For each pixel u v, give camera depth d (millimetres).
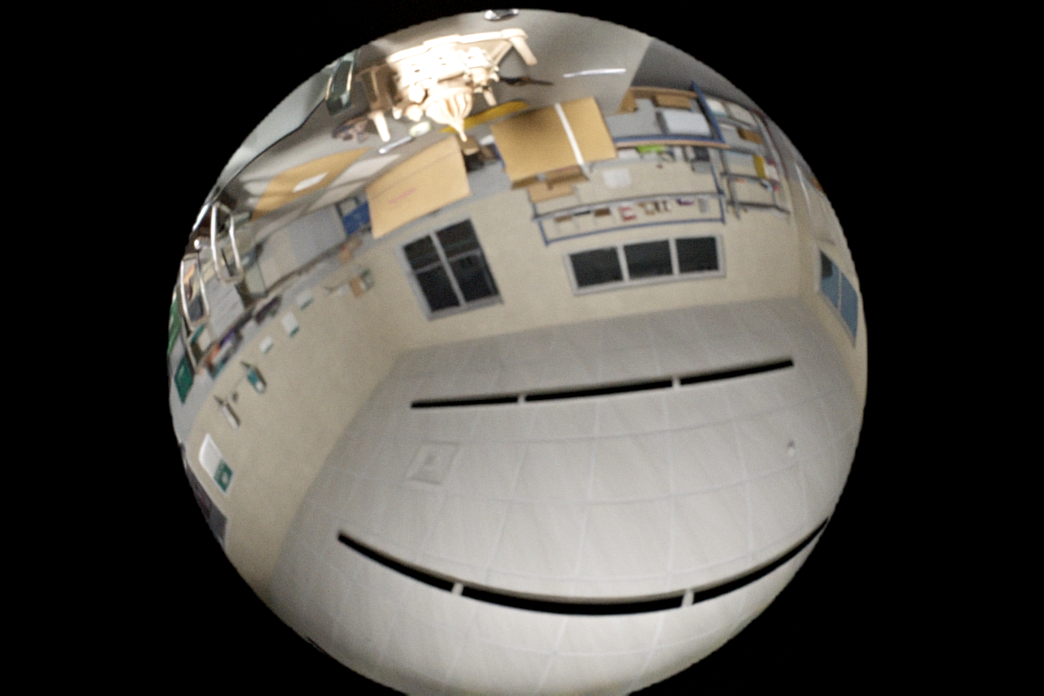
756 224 2421
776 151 1393
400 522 2250
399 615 1408
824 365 1641
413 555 1928
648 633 917
